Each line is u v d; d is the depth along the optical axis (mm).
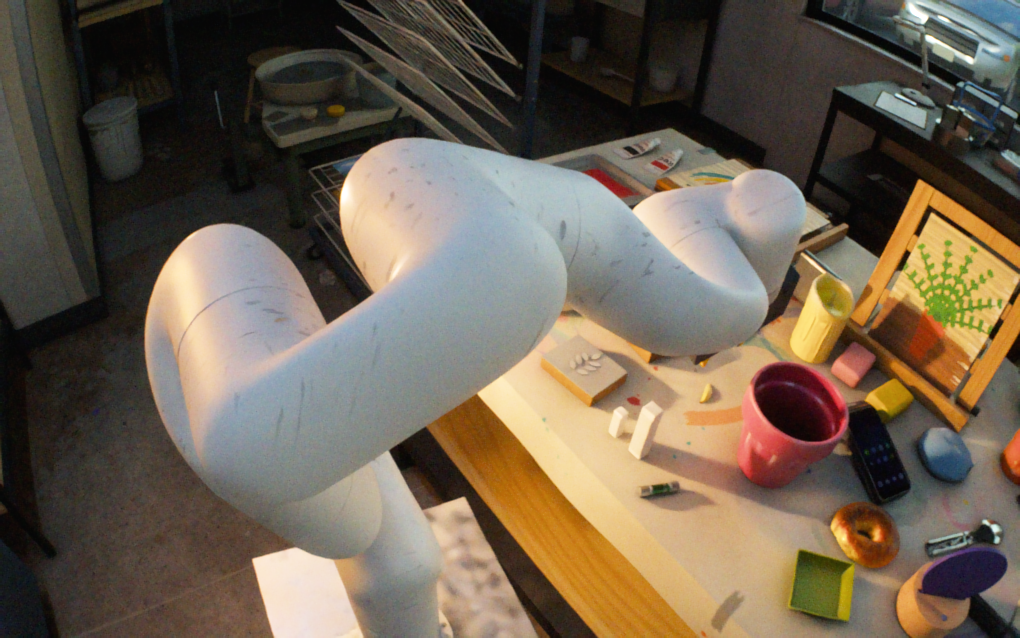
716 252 467
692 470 789
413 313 256
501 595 781
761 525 724
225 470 248
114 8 2470
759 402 792
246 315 274
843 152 2795
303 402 248
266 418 243
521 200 342
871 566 659
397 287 256
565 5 3733
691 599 676
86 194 2349
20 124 1425
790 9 2709
